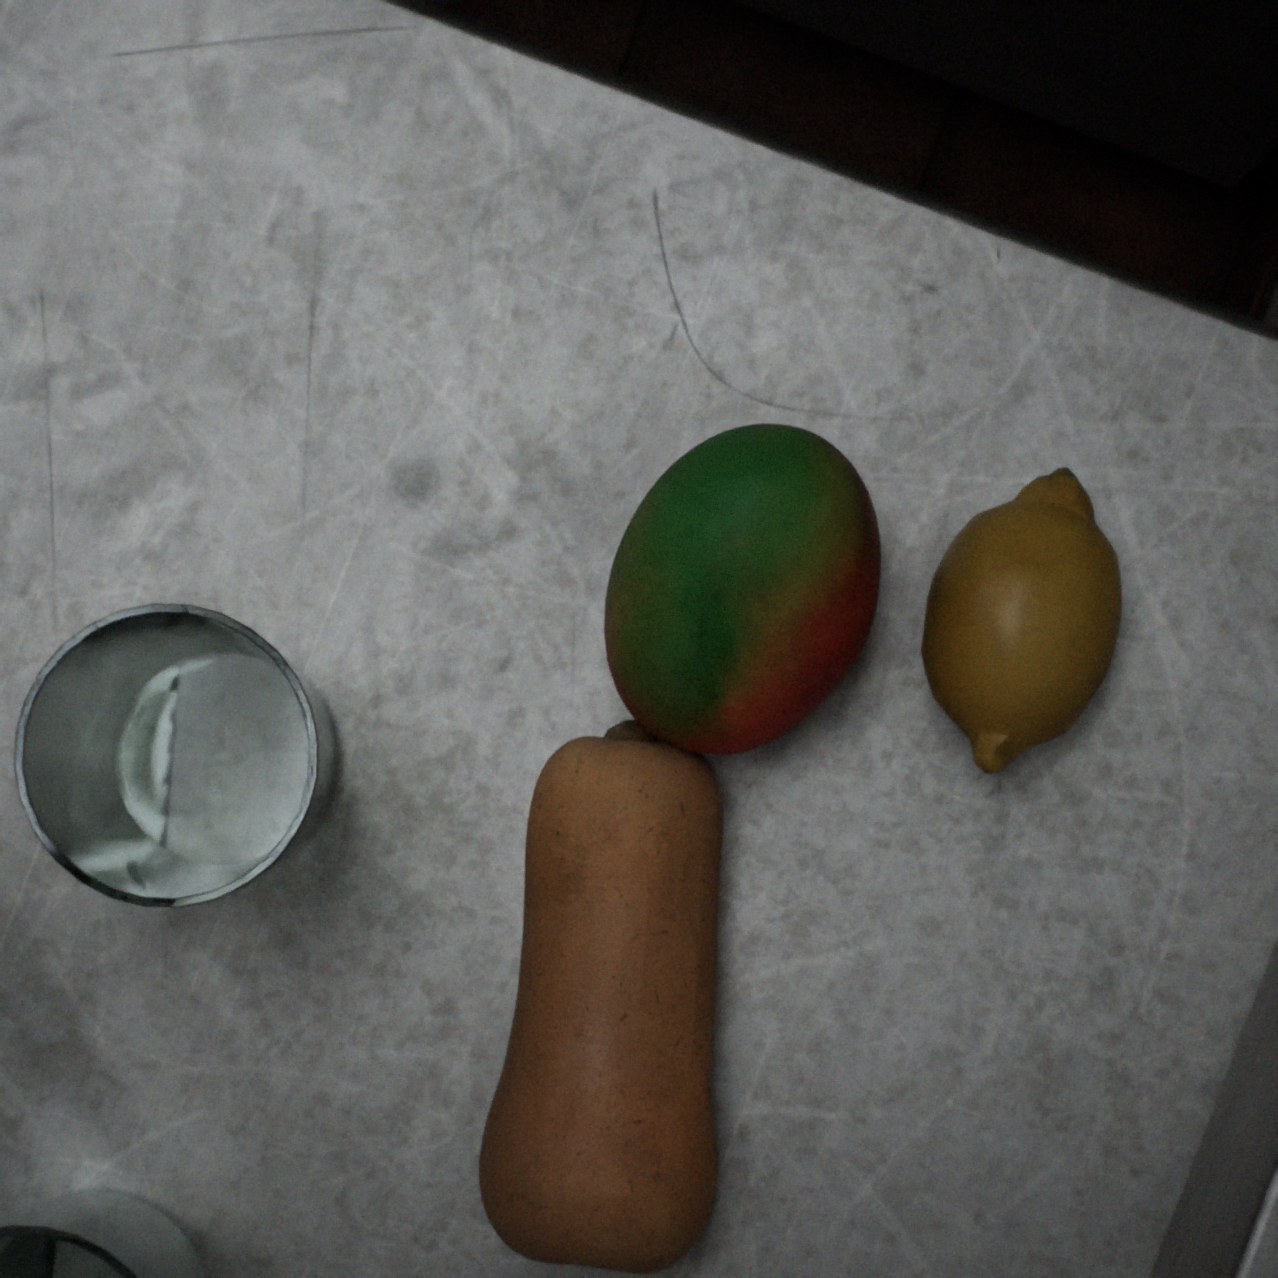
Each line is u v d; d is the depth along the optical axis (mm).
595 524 950
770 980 946
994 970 946
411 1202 944
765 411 952
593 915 899
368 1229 944
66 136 954
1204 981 946
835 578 879
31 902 947
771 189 954
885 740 948
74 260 953
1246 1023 941
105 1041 945
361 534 950
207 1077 945
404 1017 946
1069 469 929
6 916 947
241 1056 945
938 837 947
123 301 953
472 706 949
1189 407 952
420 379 952
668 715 895
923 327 952
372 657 949
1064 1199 944
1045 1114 945
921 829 947
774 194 954
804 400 952
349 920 947
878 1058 945
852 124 1840
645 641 886
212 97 955
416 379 952
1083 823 948
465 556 950
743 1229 944
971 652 905
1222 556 950
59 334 952
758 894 947
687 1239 903
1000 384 952
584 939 899
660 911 901
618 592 895
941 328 952
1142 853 947
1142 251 1837
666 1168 892
